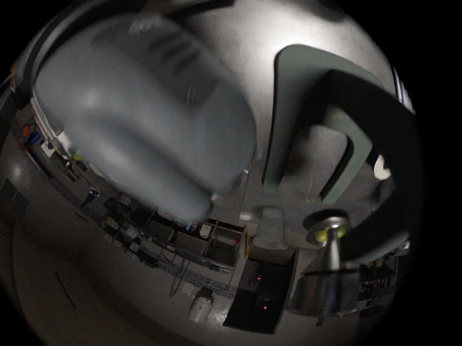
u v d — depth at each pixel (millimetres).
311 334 971
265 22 61
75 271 2346
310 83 88
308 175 204
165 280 2555
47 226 2007
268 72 116
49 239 2022
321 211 251
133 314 1978
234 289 2252
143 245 3175
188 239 2533
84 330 686
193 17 78
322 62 60
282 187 257
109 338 905
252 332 1527
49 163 1988
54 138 239
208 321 1858
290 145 161
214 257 2782
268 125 175
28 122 758
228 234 2708
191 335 1654
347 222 184
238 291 4388
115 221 3341
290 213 310
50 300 641
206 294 2269
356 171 121
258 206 344
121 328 1421
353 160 115
